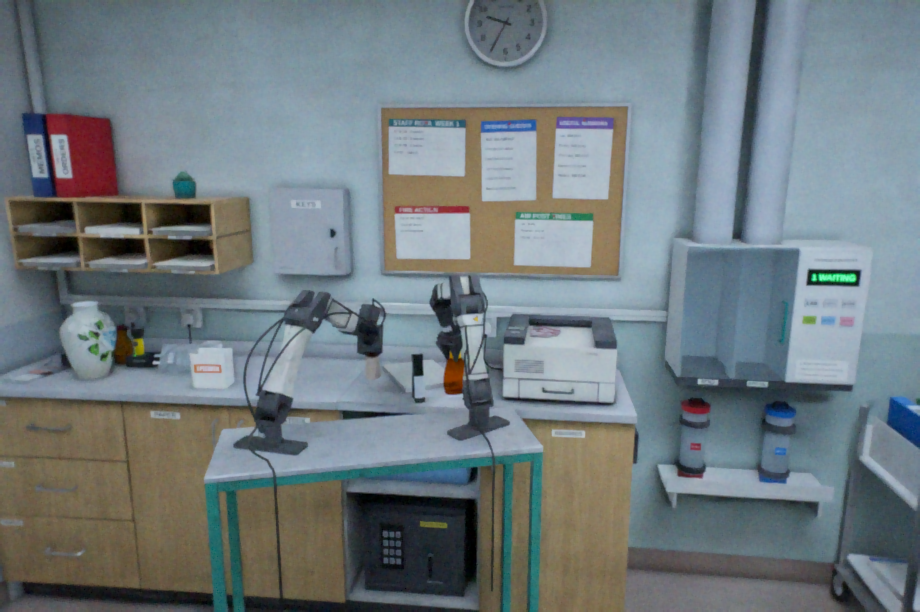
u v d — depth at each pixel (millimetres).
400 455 1777
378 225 2636
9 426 2441
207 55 2567
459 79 2482
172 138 2653
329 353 2764
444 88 2495
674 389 2645
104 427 2400
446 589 2456
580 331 2407
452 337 2247
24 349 2653
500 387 2410
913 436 2270
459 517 2385
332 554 2408
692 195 2478
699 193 2332
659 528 2780
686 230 2508
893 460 2348
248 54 2549
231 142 2630
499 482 2275
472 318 1951
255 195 2665
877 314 2498
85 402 2386
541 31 2378
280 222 2588
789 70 2180
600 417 2162
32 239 2584
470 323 1946
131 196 2624
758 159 2269
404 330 2718
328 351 2763
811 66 2343
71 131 2417
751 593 2682
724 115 2230
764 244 2304
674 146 2448
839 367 2306
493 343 2688
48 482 2475
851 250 2231
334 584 2434
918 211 2406
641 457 2722
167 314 2820
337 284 2708
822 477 2655
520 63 2422
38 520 2515
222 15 2529
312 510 2379
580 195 2509
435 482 2401
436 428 1960
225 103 2599
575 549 2297
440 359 2715
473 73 2472
